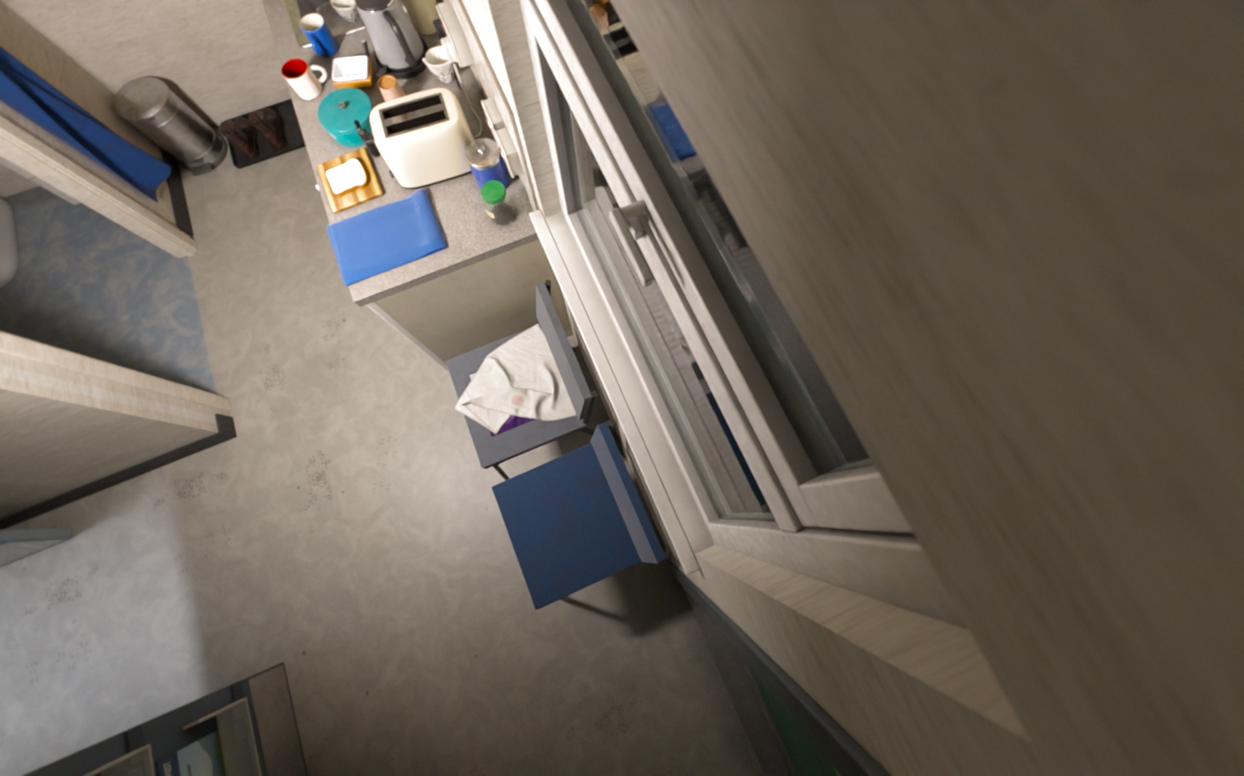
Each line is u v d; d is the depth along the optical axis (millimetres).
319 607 2053
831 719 478
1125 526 122
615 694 1952
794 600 487
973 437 159
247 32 2396
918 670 275
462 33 1356
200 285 2468
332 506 2164
